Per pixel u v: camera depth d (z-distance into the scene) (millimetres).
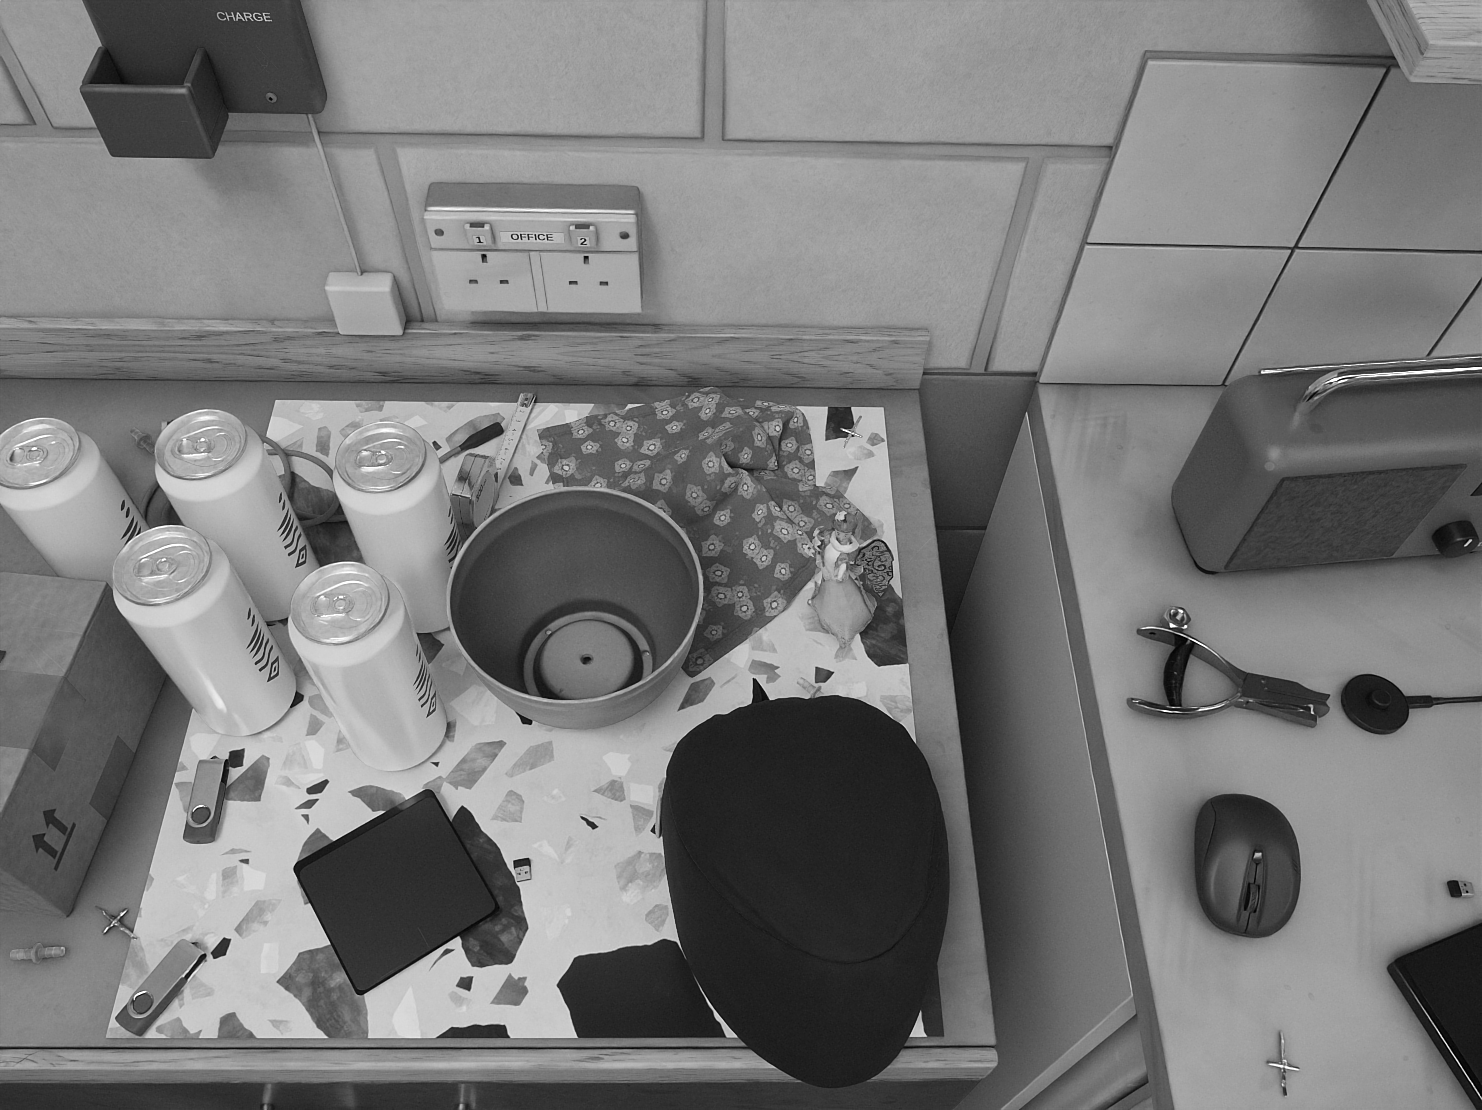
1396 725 843
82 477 745
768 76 784
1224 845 760
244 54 740
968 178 854
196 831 769
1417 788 825
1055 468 970
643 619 857
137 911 752
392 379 995
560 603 863
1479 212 870
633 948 748
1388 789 824
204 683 748
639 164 841
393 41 761
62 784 727
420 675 745
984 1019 732
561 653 842
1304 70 773
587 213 837
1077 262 913
